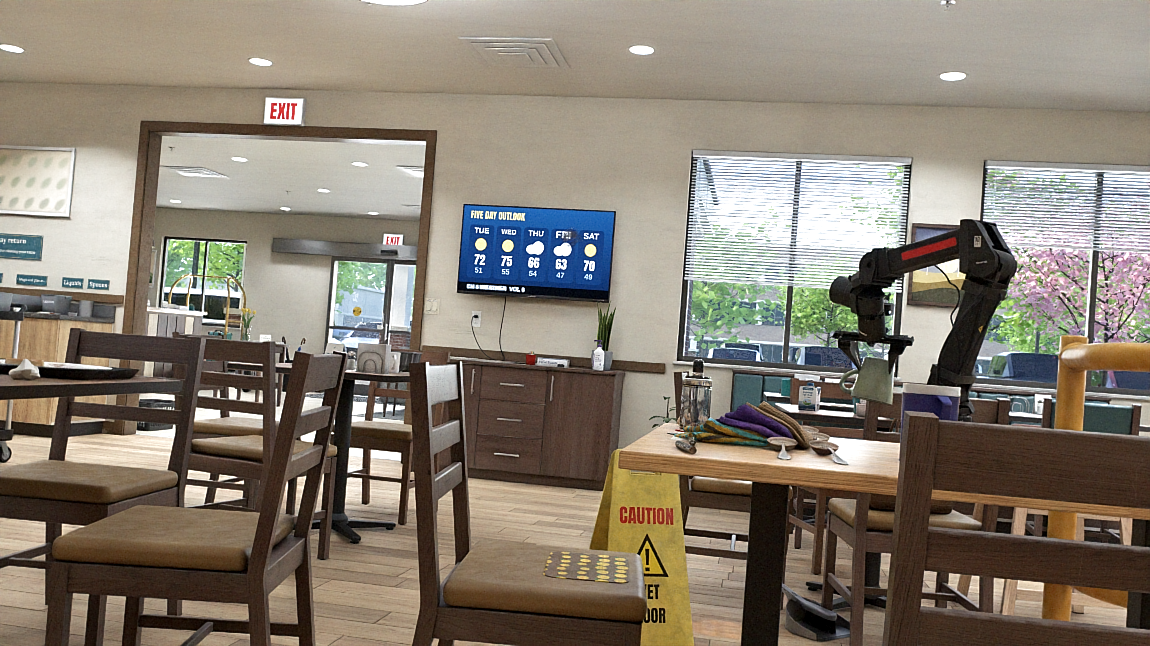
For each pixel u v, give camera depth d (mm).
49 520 2576
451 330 7154
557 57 6103
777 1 4929
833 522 3385
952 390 1721
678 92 6732
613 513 2988
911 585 1121
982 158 6523
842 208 6675
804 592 3982
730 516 5842
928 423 1102
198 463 3682
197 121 7597
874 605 3779
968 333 1895
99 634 2562
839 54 5674
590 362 6939
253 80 7279
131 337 3032
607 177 6985
